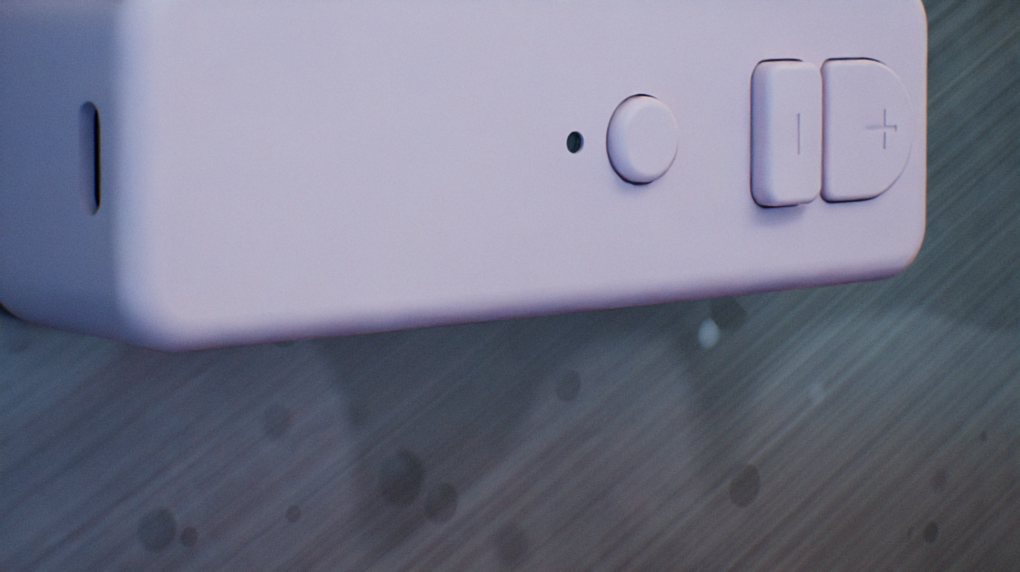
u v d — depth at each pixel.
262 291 0.204
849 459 0.289
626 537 0.267
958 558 0.302
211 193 0.200
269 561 0.238
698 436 0.273
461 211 0.216
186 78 0.198
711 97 0.235
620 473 0.266
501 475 0.255
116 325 0.200
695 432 0.273
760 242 0.240
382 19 0.210
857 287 0.288
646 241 0.230
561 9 0.223
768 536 0.281
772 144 0.237
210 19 0.199
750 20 0.237
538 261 0.222
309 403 0.240
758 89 0.237
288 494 0.239
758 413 0.279
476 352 0.253
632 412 0.267
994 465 0.305
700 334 0.272
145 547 0.229
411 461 0.248
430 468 0.250
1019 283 0.307
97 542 0.226
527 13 0.220
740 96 0.237
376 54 0.210
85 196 0.202
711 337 0.274
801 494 0.284
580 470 0.262
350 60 0.208
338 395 0.242
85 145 0.202
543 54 0.221
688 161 0.233
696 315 0.272
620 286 0.228
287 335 0.206
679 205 0.233
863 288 0.289
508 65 0.219
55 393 0.222
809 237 0.244
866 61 0.247
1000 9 0.302
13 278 0.211
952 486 0.300
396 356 0.246
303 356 0.239
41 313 0.211
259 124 0.203
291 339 0.208
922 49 0.253
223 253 0.201
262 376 0.236
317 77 0.206
